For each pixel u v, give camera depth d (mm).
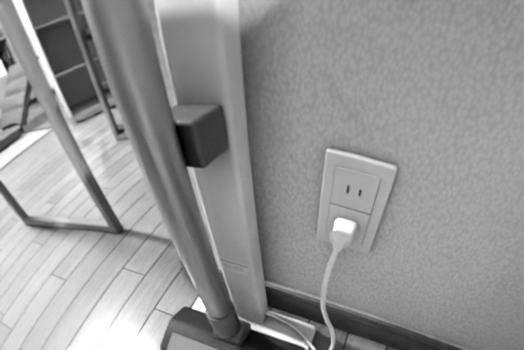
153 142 131
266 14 125
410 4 99
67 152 362
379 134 195
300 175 258
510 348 376
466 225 240
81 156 389
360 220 276
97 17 59
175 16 99
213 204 257
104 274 526
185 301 505
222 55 125
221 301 311
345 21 121
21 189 712
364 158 215
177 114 148
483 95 135
